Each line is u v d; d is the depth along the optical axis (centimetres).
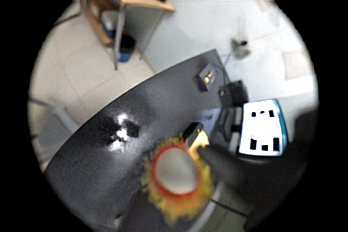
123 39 77.2
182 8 45.8
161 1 36.9
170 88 22.1
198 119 27.9
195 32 56.4
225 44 50.1
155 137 17.8
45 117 33.1
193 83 28.8
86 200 6.3
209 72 34.2
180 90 24.3
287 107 31.9
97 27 59.0
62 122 40.6
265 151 21.2
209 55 43.7
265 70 41.6
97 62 75.5
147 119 17.2
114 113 13.4
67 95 53.3
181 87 24.7
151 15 62.0
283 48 23.3
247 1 19.4
